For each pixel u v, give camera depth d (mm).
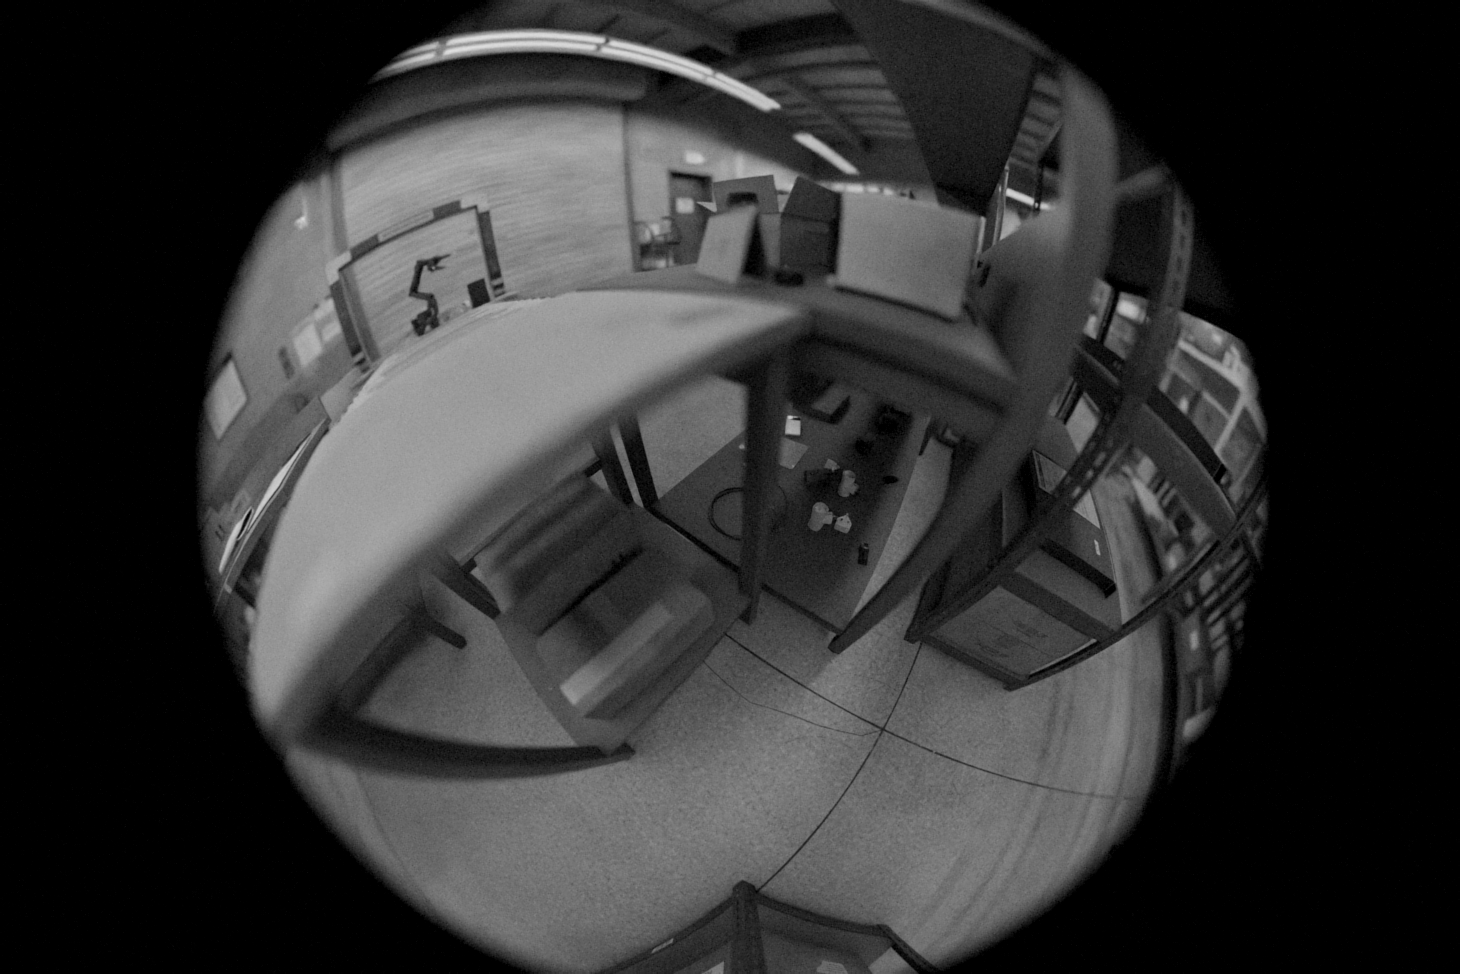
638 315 278
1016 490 594
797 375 422
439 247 1245
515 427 132
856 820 405
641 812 443
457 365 243
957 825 293
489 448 120
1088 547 386
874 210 282
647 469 915
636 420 174
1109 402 202
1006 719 506
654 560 655
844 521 900
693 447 1512
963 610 577
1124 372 161
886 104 1665
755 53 893
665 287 405
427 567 90
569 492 671
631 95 1319
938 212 231
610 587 602
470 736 488
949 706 606
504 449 119
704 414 1732
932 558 384
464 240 1402
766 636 850
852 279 372
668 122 2002
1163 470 127
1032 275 176
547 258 2177
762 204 568
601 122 1495
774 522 940
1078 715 369
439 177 801
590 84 932
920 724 588
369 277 816
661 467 1408
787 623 879
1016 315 233
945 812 346
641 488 950
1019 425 216
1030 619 455
